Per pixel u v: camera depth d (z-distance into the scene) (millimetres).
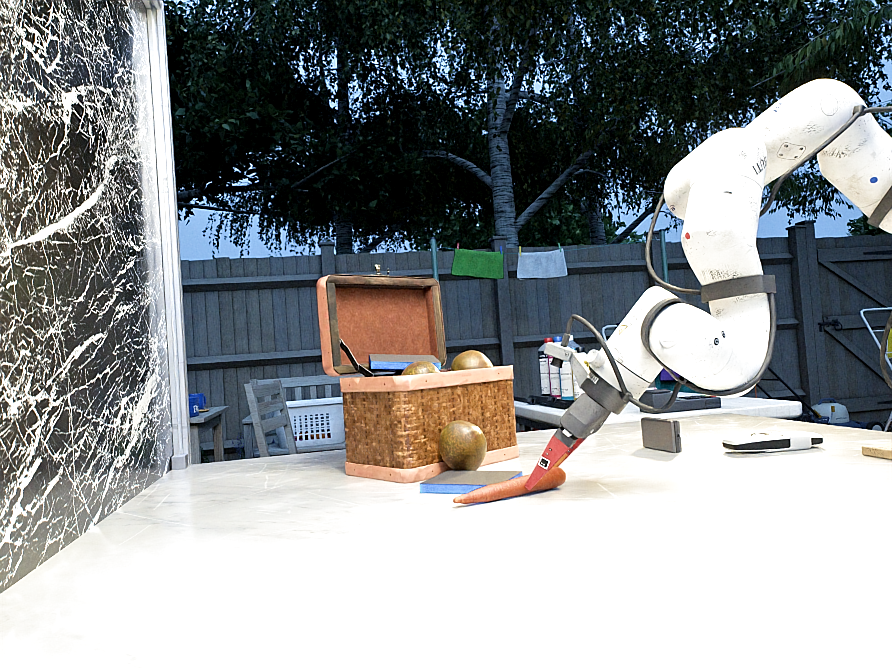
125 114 1150
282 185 6801
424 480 1010
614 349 819
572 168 7304
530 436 1433
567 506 784
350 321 1194
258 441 3201
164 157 1372
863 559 544
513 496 851
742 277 798
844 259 6073
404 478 997
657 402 1708
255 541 727
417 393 1017
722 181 794
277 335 5139
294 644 452
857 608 451
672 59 6315
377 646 439
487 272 4702
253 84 6583
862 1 4935
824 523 650
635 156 9454
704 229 782
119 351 1020
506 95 7841
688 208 821
